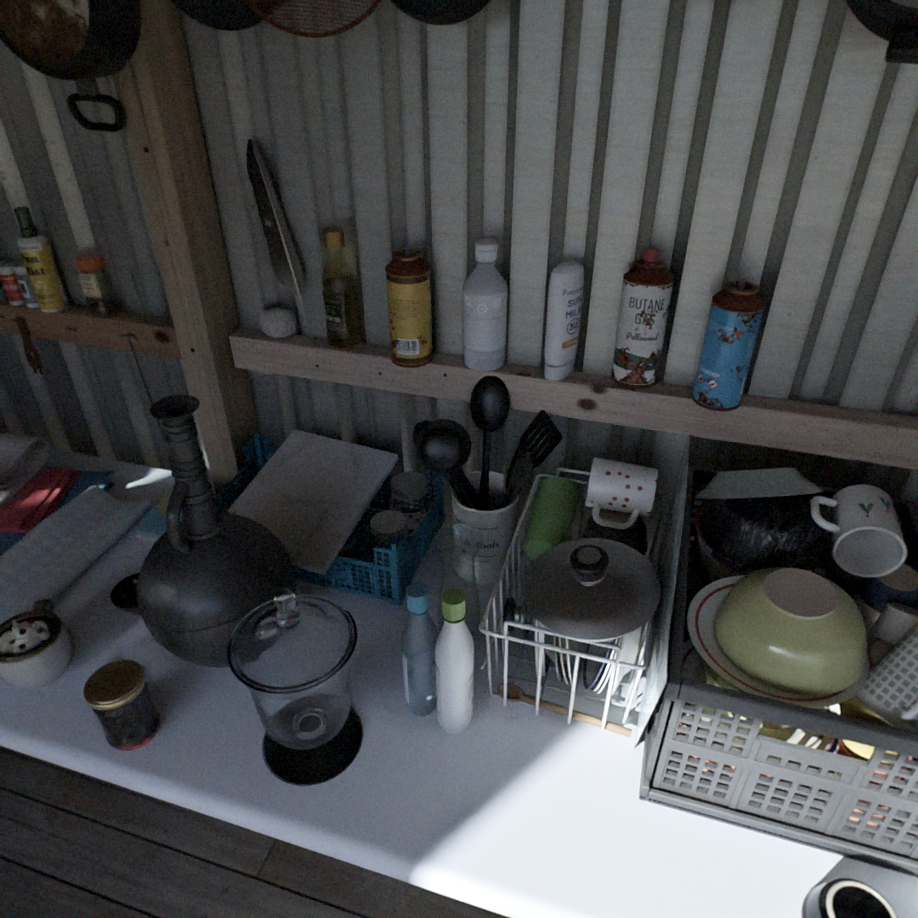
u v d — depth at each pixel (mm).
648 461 1184
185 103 1054
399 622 1126
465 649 882
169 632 907
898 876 803
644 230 994
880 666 765
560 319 1041
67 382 1509
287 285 1181
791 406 1033
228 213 1168
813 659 744
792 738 833
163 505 1291
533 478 1276
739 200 928
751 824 838
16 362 1523
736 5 818
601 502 1061
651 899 785
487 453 1168
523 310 1104
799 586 791
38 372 1548
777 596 782
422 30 945
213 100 1070
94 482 1409
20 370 1533
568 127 958
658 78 881
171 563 905
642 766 901
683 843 835
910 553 971
